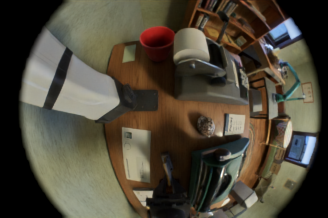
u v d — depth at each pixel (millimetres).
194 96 187
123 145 255
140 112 265
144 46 178
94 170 156
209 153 190
